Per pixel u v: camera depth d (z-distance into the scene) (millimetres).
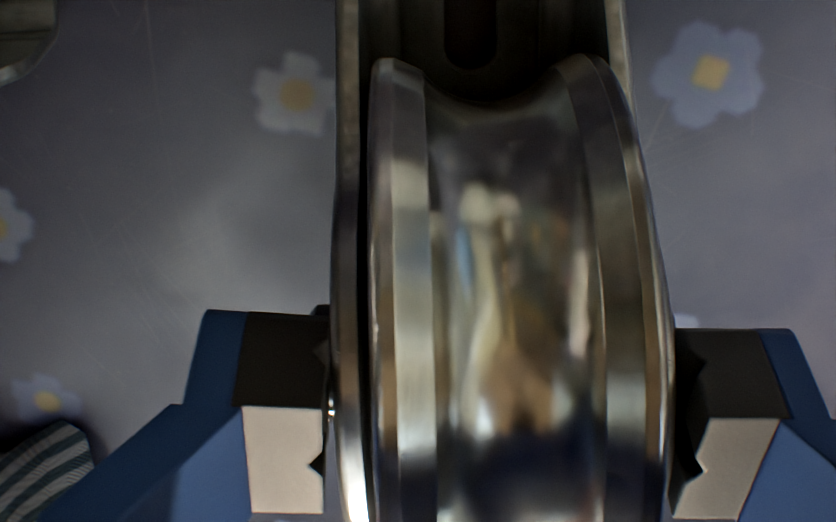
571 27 154
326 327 111
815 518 101
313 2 156
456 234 101
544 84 121
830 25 158
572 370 97
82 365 196
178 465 92
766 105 167
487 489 99
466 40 160
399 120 105
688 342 112
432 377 94
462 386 97
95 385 199
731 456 106
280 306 188
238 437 101
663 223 179
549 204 103
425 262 96
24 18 152
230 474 102
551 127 110
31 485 198
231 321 111
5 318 189
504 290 100
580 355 96
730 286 187
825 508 99
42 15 152
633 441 93
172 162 171
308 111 167
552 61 159
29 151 169
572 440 97
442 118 111
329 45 160
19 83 162
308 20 158
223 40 159
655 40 160
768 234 181
